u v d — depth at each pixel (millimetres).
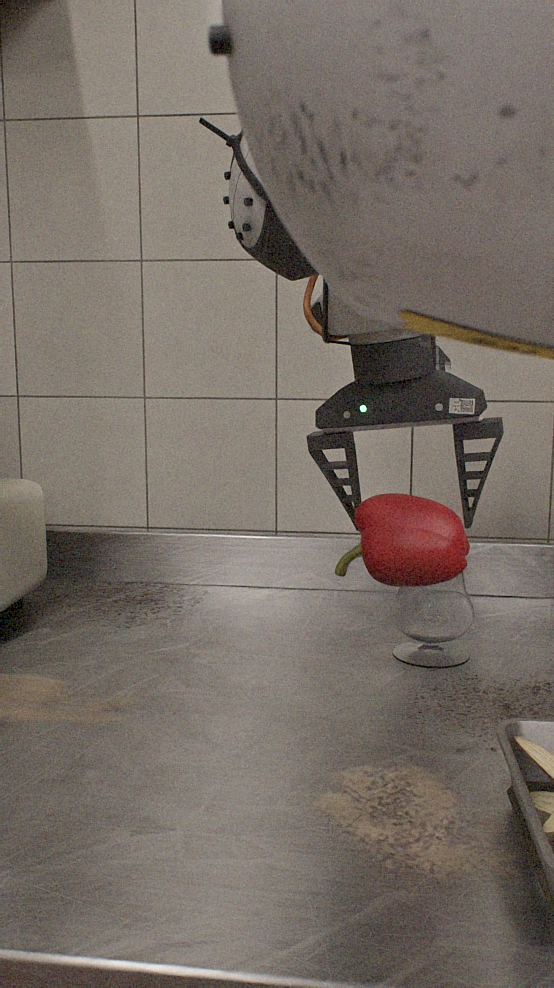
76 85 987
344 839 516
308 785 578
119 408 1042
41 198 1013
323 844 511
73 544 1057
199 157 983
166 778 587
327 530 1034
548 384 975
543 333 129
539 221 109
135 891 467
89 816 541
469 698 716
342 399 708
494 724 670
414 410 688
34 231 1020
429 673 772
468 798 562
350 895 464
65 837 518
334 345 998
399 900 460
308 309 704
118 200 1002
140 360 1029
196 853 502
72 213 1011
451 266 119
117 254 1013
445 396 675
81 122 993
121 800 559
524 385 979
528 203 107
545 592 995
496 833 523
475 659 806
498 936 433
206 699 715
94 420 1049
